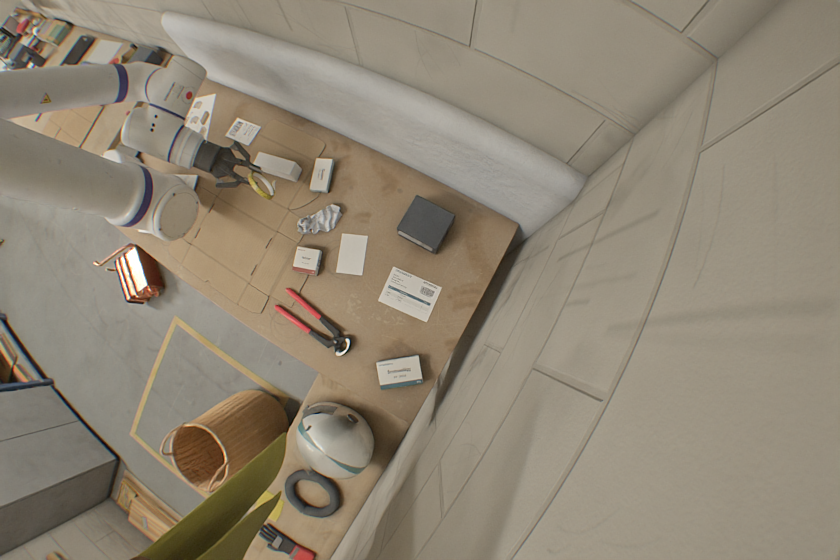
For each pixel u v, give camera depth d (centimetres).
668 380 18.7
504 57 47.3
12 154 31.5
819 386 8.7
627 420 20.5
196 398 178.4
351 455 111.1
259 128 100.0
